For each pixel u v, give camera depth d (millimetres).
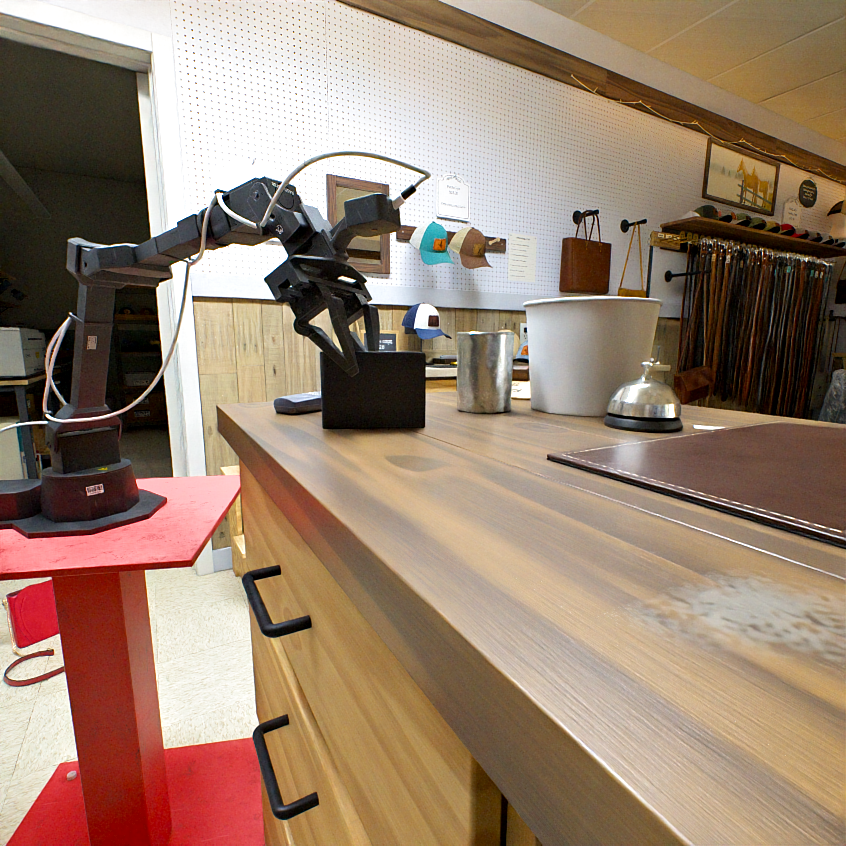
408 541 229
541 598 178
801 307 3997
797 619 166
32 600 1627
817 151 4066
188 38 1800
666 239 2897
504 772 142
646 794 101
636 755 111
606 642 152
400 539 231
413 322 2236
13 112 3739
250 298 2048
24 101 3566
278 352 2141
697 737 116
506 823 235
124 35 1696
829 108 3617
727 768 108
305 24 1988
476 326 2639
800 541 231
